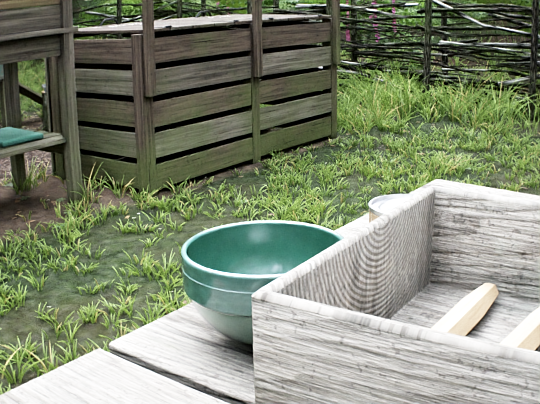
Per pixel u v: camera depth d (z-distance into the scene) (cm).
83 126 379.3
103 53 355.5
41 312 229.0
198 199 344.7
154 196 359.0
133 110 351.5
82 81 370.2
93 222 320.7
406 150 441.6
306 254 55.4
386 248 50.6
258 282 45.2
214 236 54.6
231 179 387.2
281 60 426.3
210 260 54.5
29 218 325.3
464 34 579.6
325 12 657.3
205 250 54.0
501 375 31.3
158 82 348.9
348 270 46.0
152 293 244.5
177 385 46.2
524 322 46.9
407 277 54.9
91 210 321.1
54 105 385.6
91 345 198.9
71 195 346.3
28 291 245.5
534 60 536.0
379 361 34.9
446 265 58.2
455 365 32.6
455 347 32.4
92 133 374.6
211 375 47.4
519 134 498.3
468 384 32.4
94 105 368.6
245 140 411.1
